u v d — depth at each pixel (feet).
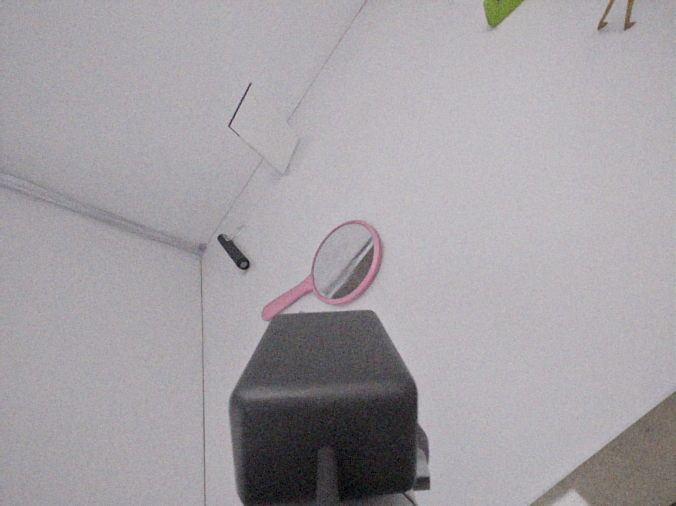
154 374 1.328
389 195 1.000
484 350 0.579
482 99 0.868
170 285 1.950
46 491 0.821
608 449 1.924
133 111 1.847
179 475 1.060
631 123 0.559
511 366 0.535
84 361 1.176
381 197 1.029
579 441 0.435
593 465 1.943
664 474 1.735
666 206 0.474
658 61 0.571
